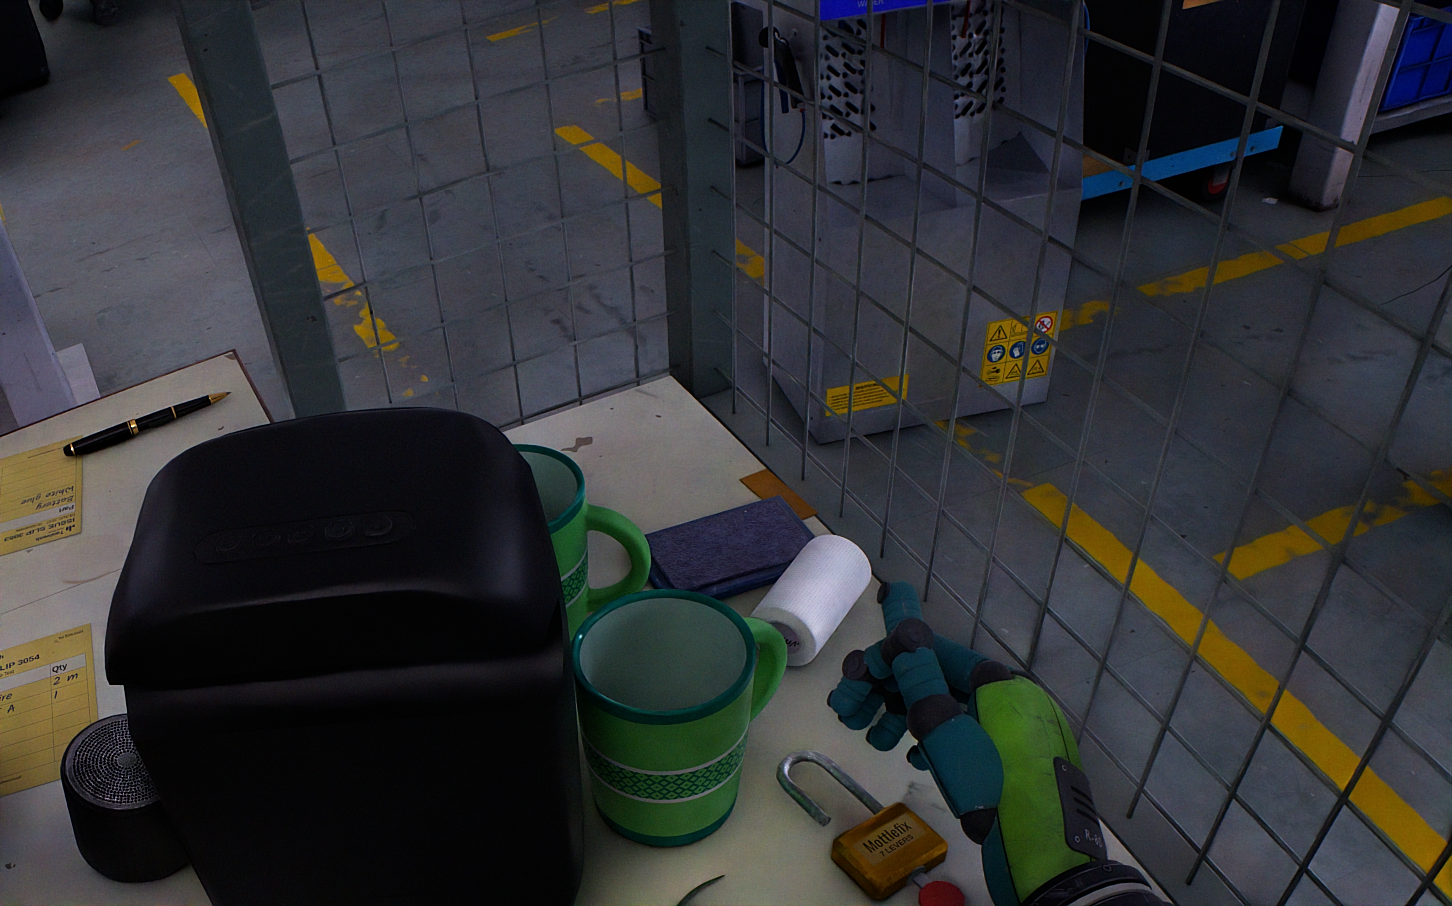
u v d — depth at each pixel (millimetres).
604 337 2604
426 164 3378
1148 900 423
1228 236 2384
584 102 3441
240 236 809
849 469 2163
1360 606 1710
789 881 632
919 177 607
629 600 632
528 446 732
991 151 1994
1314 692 1638
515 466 499
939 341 2063
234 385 1069
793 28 1803
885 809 629
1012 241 1917
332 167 3507
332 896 610
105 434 1044
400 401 921
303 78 734
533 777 526
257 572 474
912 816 620
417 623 466
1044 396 2152
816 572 703
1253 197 2462
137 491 998
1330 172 2309
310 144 3662
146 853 700
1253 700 1657
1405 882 1427
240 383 1068
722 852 653
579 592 737
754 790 673
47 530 992
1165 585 1828
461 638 470
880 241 1918
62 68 4845
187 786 557
